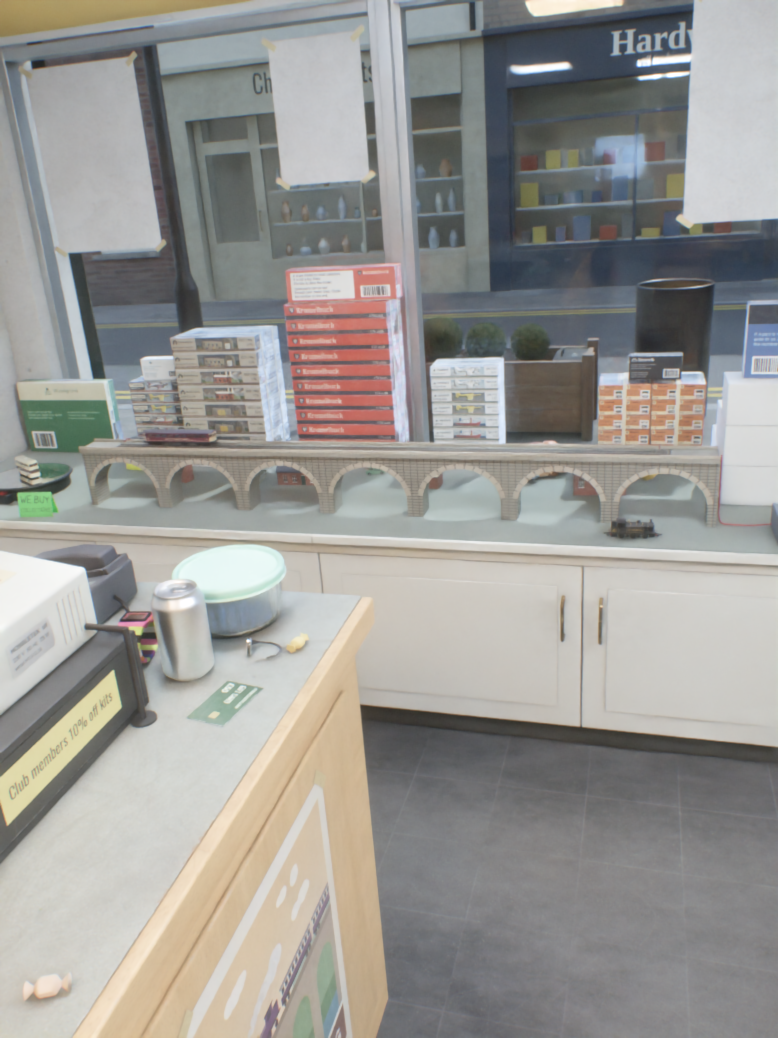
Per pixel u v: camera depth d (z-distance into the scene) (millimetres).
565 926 1827
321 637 1183
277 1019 1061
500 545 2186
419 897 1929
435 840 2091
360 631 1232
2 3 2831
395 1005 1682
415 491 2371
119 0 2724
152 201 2996
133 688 1025
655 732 2282
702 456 2117
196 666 1089
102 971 696
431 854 2049
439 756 2392
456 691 2403
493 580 2249
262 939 1008
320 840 1188
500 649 2315
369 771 2353
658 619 2159
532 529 2253
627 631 2195
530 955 1766
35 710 876
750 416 2212
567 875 1958
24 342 3239
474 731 2487
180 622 1062
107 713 975
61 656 957
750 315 2175
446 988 1709
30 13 2817
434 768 2345
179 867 798
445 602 2309
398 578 2322
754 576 2055
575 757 2345
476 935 1822
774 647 2103
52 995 673
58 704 892
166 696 1072
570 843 2050
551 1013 1642
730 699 2185
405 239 2777
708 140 2469
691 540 2116
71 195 3070
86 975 694
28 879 797
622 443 2572
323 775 1188
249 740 974
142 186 2985
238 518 2485
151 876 790
